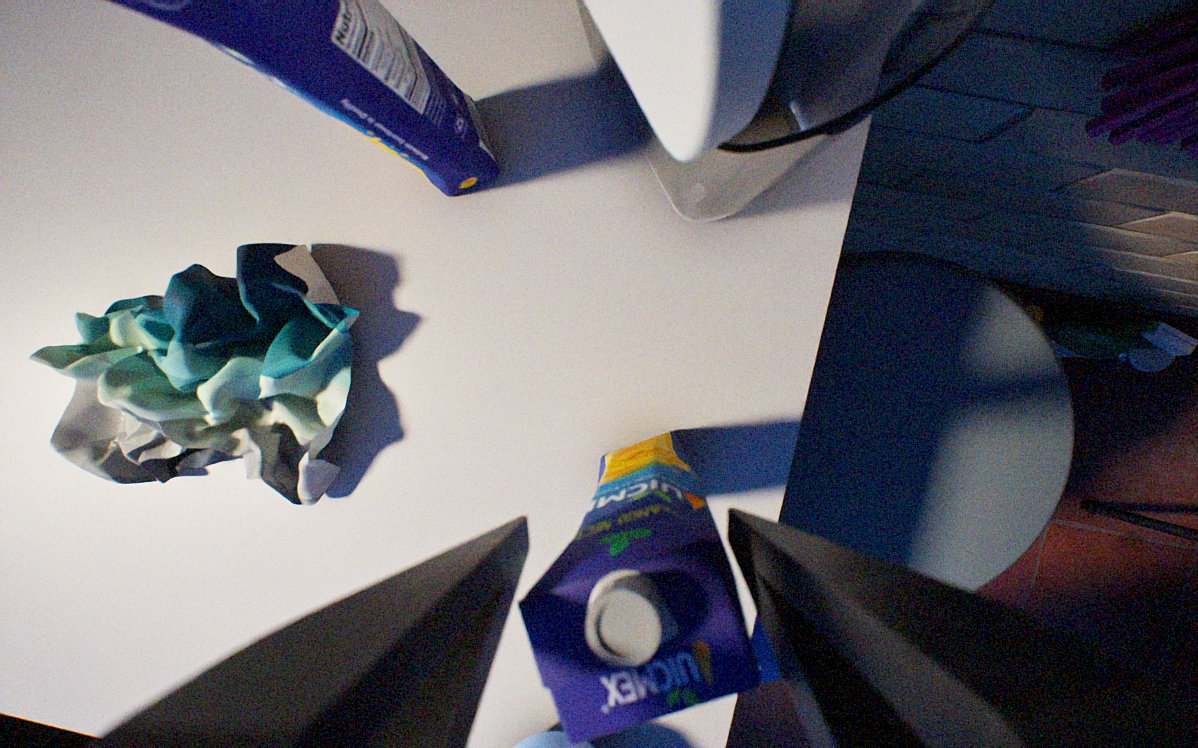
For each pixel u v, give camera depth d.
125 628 0.281
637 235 0.246
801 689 0.080
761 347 0.247
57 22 0.256
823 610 0.070
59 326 0.269
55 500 0.278
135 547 0.277
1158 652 1.007
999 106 0.351
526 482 0.260
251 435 0.245
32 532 0.280
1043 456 0.381
